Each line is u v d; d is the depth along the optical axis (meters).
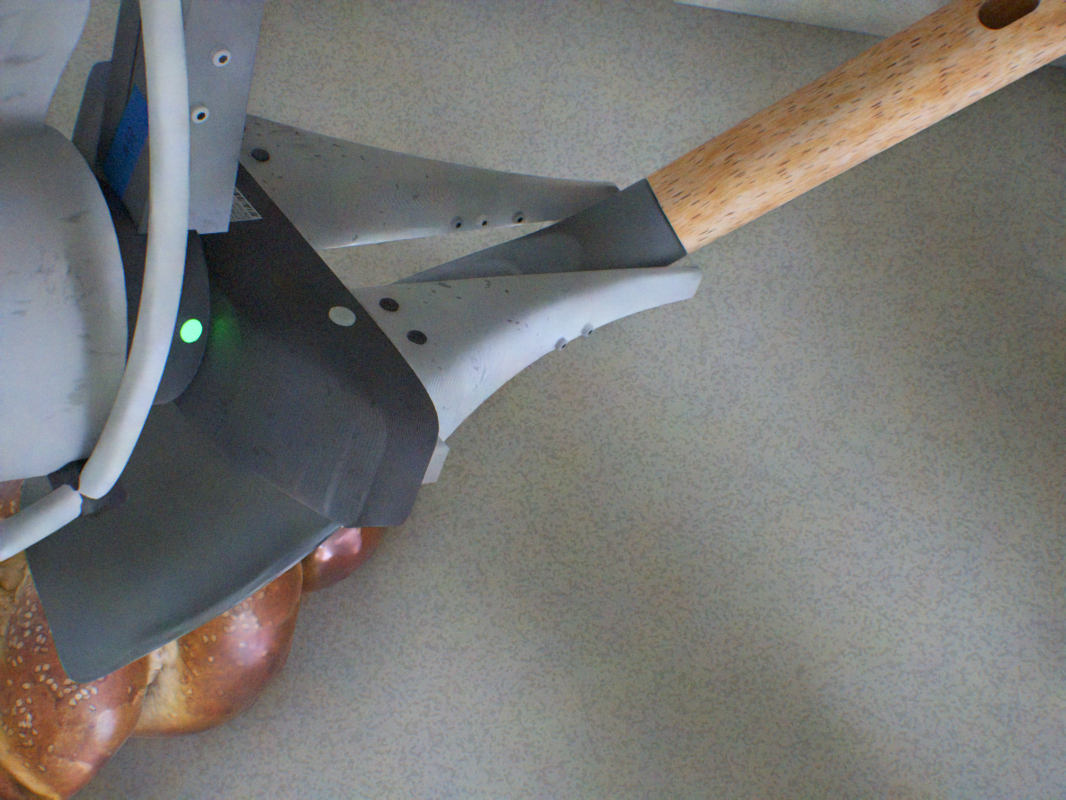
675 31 0.973
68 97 1.018
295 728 0.895
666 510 0.899
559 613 0.892
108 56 1.022
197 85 0.481
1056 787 0.834
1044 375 0.890
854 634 0.868
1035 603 0.859
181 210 0.433
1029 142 0.926
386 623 0.904
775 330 0.917
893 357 0.904
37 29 0.474
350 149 0.584
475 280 0.556
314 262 0.522
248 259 0.515
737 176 0.597
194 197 0.502
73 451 0.495
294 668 0.904
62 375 0.477
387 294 0.535
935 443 0.889
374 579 0.911
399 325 0.526
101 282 0.479
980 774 0.841
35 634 0.851
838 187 0.934
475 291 0.550
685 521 0.896
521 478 0.915
